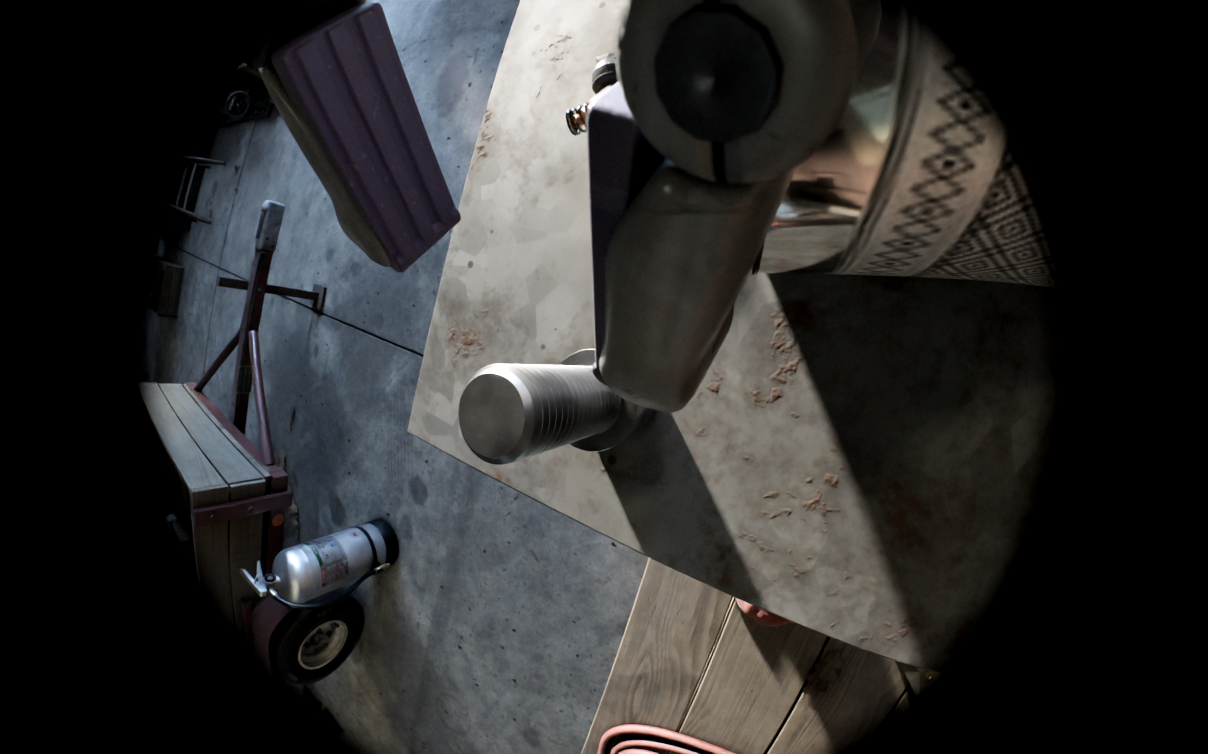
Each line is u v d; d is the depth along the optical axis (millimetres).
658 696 605
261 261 1380
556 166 150
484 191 164
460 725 1311
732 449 121
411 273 1446
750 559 118
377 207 56
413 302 1436
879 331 106
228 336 2101
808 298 114
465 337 165
